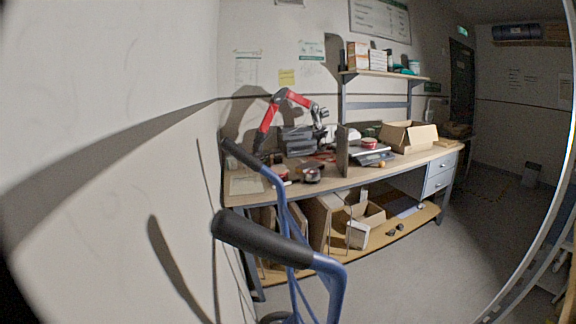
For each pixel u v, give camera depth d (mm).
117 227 79
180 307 116
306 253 194
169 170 218
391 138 1275
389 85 1809
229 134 1345
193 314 134
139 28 128
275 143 1485
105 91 86
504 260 825
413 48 1874
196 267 220
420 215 1503
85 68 61
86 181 60
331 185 884
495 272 767
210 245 362
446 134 1957
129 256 80
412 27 1831
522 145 1931
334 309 244
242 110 1353
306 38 1433
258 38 1302
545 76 1422
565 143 1165
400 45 1795
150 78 171
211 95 873
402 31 1771
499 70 2219
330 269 210
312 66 1489
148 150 160
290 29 1375
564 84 1111
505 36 1802
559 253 402
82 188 55
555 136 1343
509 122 2160
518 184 1831
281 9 1318
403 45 1811
